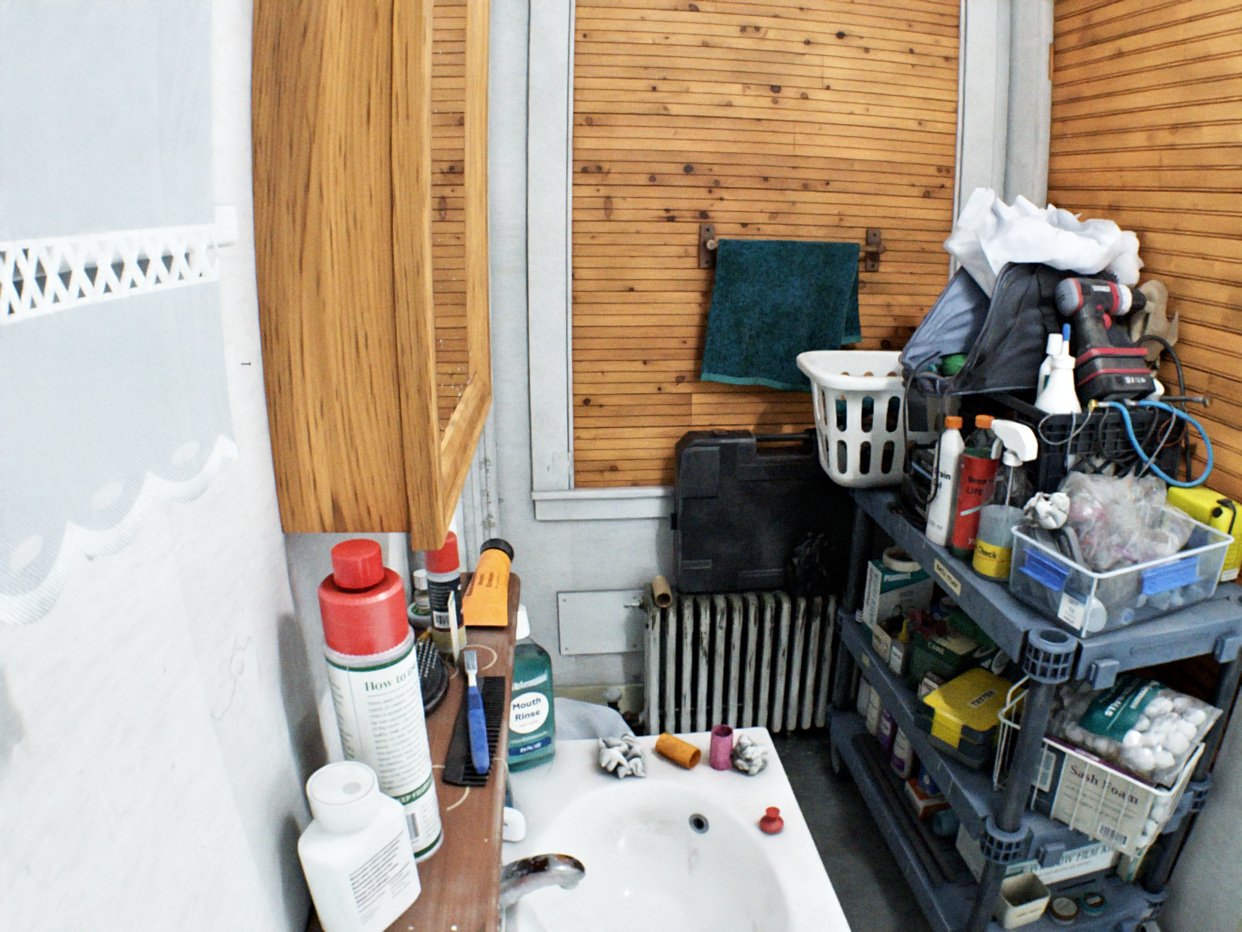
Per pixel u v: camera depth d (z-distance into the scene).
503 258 1.991
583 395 2.106
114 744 0.269
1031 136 1.991
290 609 0.508
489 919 0.475
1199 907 1.293
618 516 2.181
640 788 1.035
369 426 0.495
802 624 2.146
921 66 2.038
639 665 2.321
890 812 1.694
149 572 0.317
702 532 2.088
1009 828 1.220
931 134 2.087
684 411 2.159
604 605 2.243
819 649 2.249
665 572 2.262
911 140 2.083
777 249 2.020
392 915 0.460
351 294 0.474
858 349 2.197
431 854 0.527
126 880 0.256
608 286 2.050
